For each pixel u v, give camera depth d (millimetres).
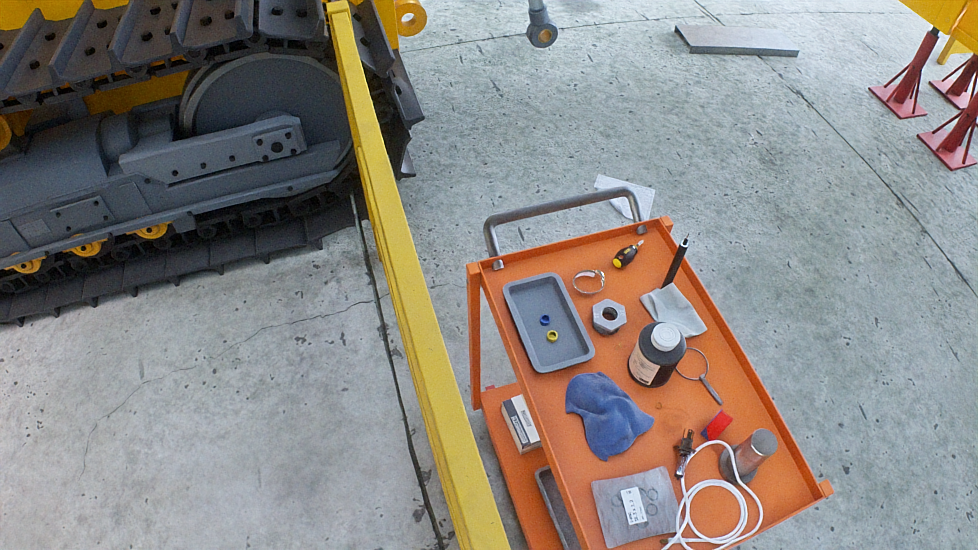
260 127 1845
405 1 2296
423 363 783
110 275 2120
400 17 2330
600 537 860
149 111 1931
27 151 1677
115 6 1733
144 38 1503
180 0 1543
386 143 2152
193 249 2210
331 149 2005
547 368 1023
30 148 1687
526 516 1459
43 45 1508
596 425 950
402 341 1874
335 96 1960
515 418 1566
